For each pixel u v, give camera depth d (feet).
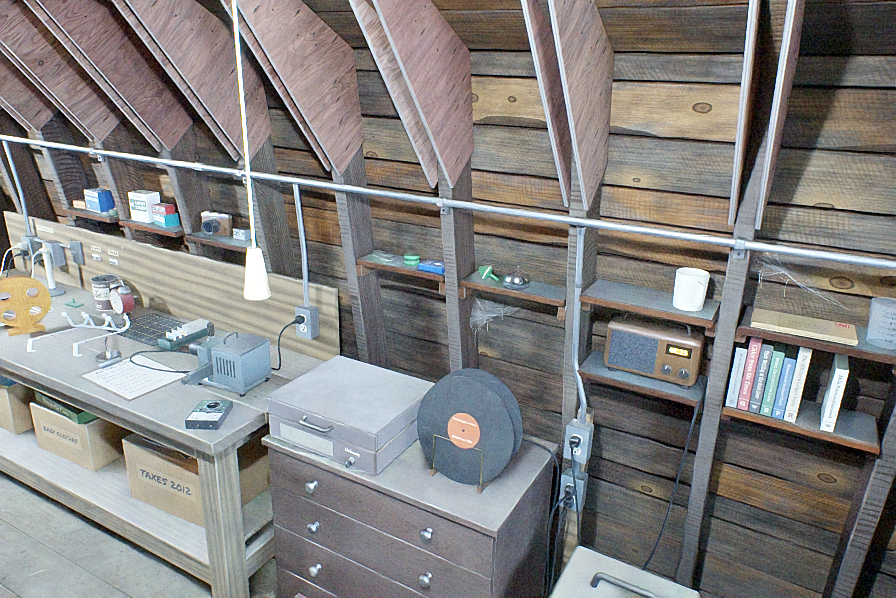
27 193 10.459
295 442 6.306
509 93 5.906
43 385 7.769
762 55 4.155
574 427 6.274
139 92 7.449
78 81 8.148
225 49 6.759
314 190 7.661
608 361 6.146
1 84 8.622
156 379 7.287
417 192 6.926
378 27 4.953
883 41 4.309
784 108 4.490
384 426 5.852
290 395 6.331
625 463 7.178
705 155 5.306
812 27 4.340
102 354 7.796
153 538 7.645
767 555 6.783
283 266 8.207
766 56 4.147
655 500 7.198
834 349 4.928
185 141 8.152
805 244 5.250
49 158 9.369
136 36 7.296
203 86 6.606
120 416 6.800
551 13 4.052
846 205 4.970
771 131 4.112
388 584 6.198
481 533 5.422
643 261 6.016
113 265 9.459
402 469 6.044
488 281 6.619
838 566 6.022
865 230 4.982
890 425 5.108
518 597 6.399
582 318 6.155
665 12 4.587
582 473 6.524
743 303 5.640
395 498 5.818
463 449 5.802
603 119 5.372
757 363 5.534
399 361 8.269
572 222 5.552
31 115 9.006
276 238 8.000
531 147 6.035
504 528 5.588
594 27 4.729
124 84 7.276
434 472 5.959
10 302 8.210
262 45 5.483
